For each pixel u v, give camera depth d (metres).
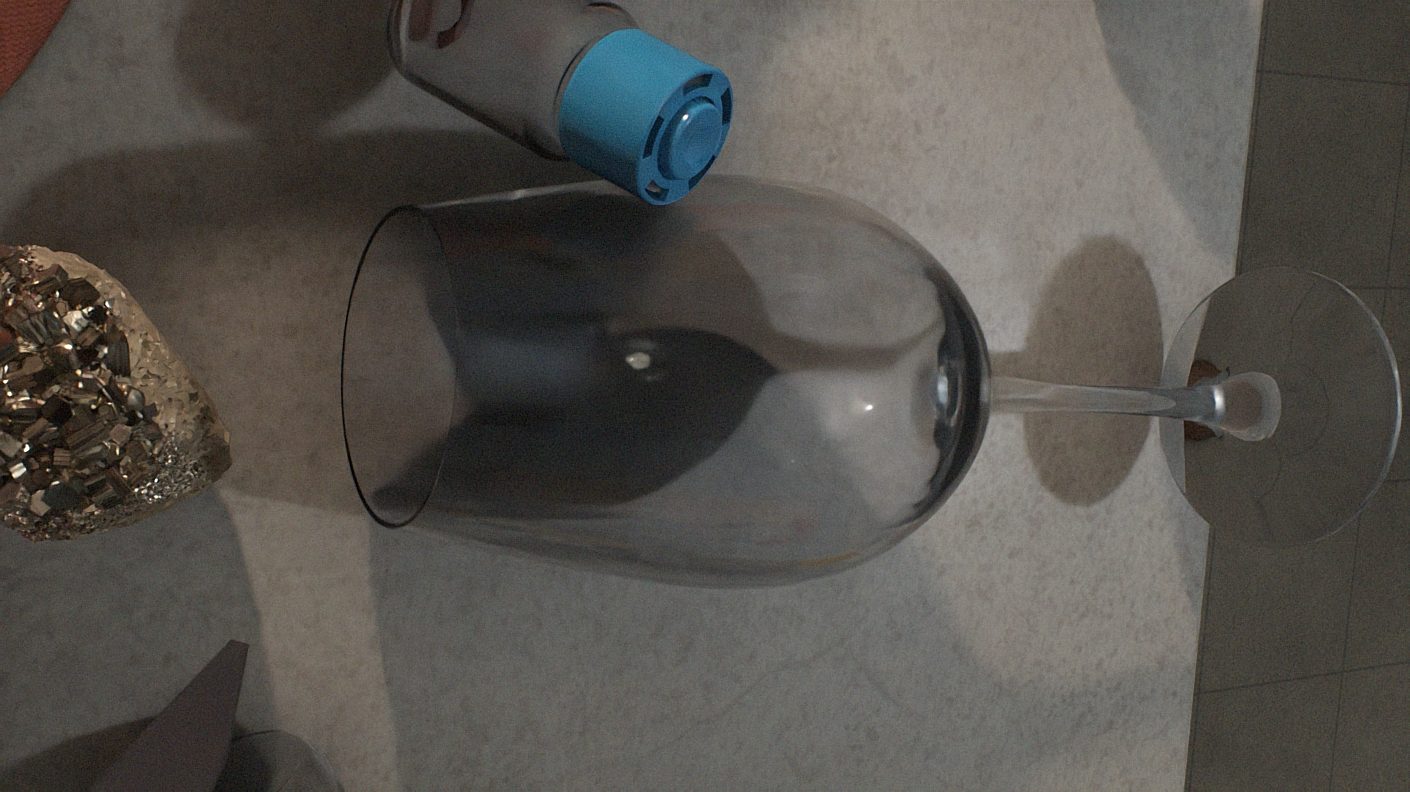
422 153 0.315
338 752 0.326
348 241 0.311
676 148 0.261
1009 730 0.413
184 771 0.111
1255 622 1.790
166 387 0.264
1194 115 0.411
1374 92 1.748
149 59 0.288
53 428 0.253
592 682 0.352
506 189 0.325
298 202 0.305
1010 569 0.405
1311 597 1.828
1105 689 0.428
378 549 0.324
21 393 0.252
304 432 0.313
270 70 0.299
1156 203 0.409
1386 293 1.808
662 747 0.364
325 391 0.313
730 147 0.348
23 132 0.280
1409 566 1.901
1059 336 0.401
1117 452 0.416
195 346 0.300
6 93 0.278
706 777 0.371
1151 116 0.404
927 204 0.375
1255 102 1.666
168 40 0.289
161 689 0.307
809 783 0.385
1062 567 0.413
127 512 0.261
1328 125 1.722
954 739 0.405
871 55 0.361
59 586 0.295
